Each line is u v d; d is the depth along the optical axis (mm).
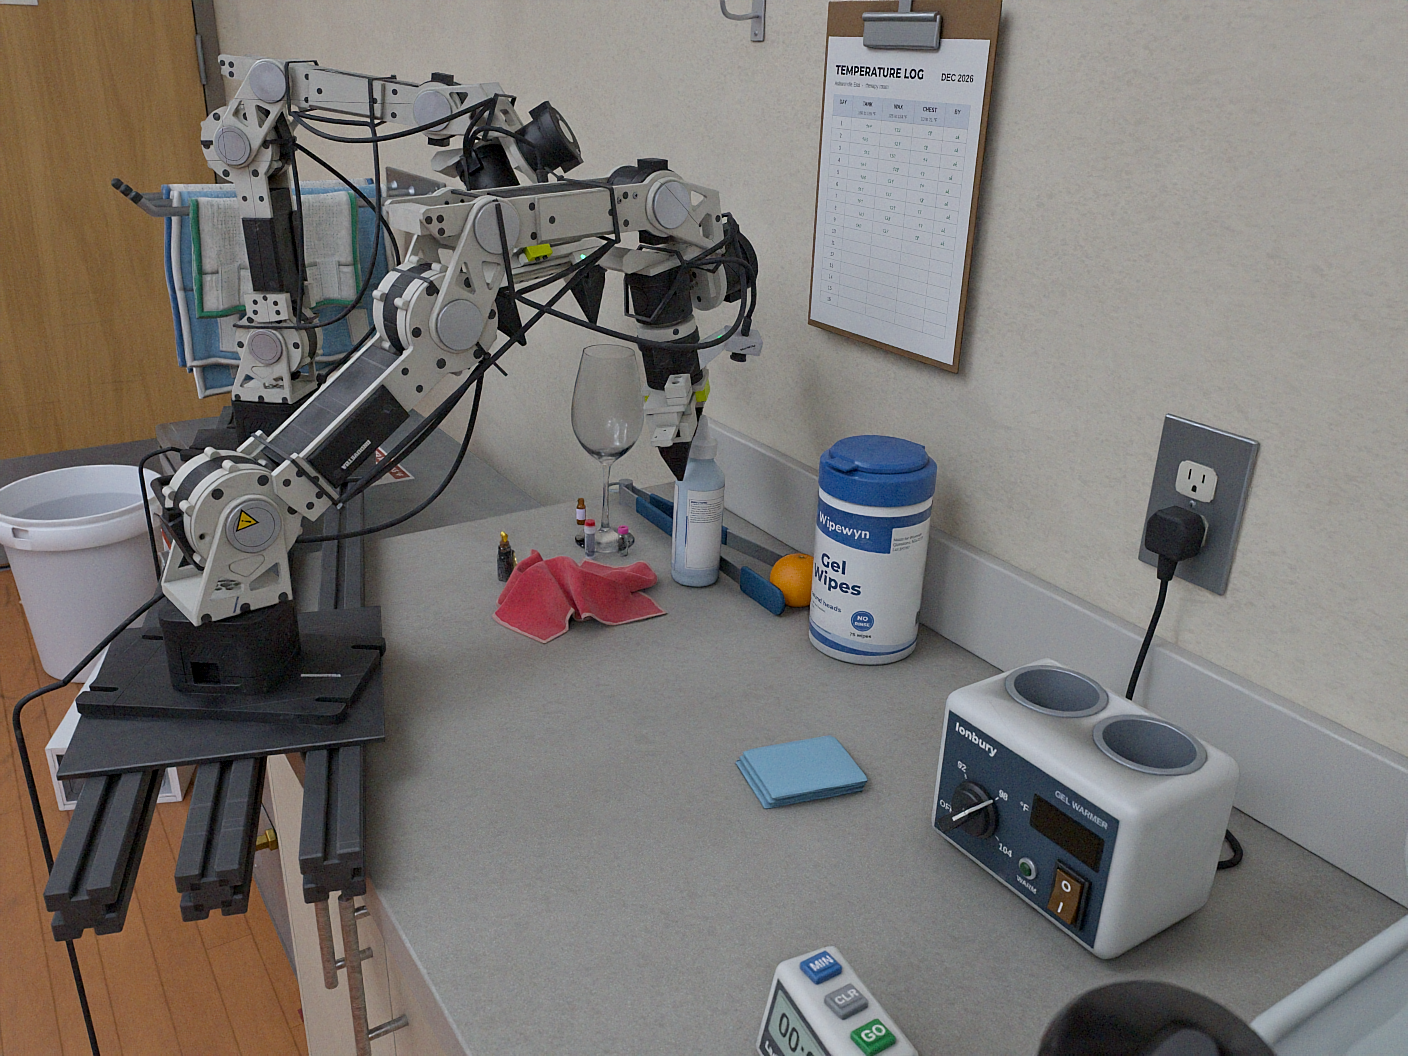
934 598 1154
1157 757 783
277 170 1333
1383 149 738
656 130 1457
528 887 798
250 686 907
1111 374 947
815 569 1102
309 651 979
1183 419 894
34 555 2579
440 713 999
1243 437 854
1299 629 851
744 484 1407
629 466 1694
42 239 3065
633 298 1110
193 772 2423
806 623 1174
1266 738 869
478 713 1001
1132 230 905
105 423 3304
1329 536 818
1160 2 848
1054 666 842
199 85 3140
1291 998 471
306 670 949
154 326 3287
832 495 1050
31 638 2931
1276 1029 457
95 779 831
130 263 3198
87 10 2945
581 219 990
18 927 1995
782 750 935
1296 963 751
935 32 1007
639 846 842
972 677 1082
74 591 2623
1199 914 792
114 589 2663
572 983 718
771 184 1280
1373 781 804
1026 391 1027
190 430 1877
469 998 705
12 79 2910
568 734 975
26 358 3140
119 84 3038
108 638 977
